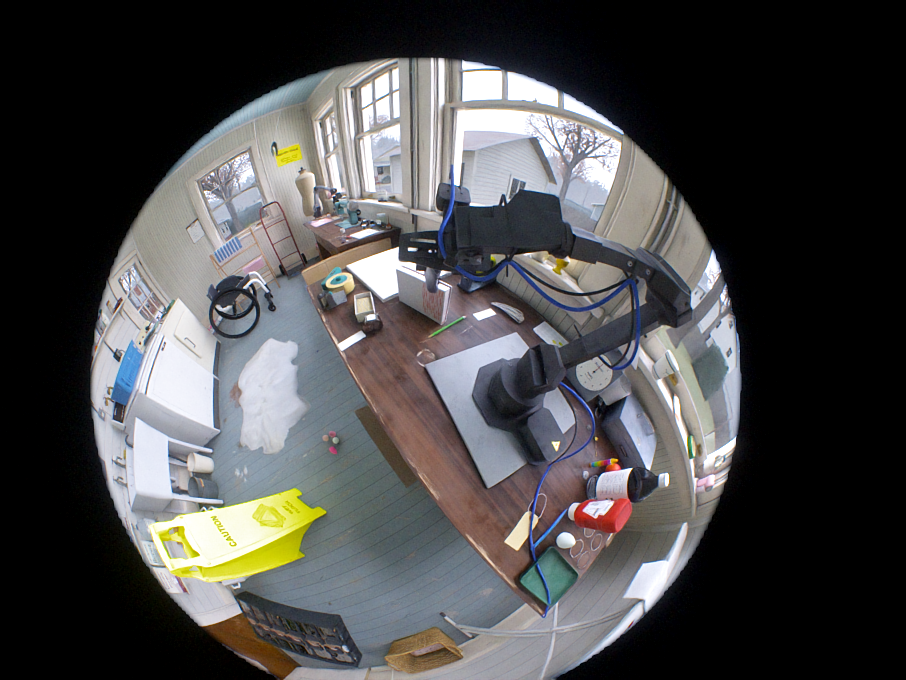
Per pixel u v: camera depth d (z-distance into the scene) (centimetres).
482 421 41.6
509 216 11.3
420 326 56.7
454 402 43.9
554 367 27.8
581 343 24.1
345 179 105.9
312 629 35.1
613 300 35.4
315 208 134.1
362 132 57.1
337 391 127.7
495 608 55.1
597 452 36.5
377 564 75.6
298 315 169.0
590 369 39.9
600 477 29.1
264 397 121.8
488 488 35.4
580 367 42.5
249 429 108.3
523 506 32.7
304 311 171.4
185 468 79.0
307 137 70.9
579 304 47.2
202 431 89.1
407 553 79.7
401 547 81.5
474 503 34.0
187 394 78.5
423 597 64.2
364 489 97.8
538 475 35.8
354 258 97.3
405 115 28.3
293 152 82.0
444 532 85.7
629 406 33.7
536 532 29.2
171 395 59.8
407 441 40.8
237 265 161.9
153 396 40.8
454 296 64.1
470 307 61.3
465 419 41.9
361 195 116.7
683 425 18.4
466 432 40.5
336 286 60.2
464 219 12.9
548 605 16.4
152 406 40.2
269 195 116.8
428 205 73.0
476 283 66.6
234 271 154.5
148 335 43.2
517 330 56.6
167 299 90.6
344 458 106.3
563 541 24.5
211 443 102.4
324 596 59.6
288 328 160.6
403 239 22.5
